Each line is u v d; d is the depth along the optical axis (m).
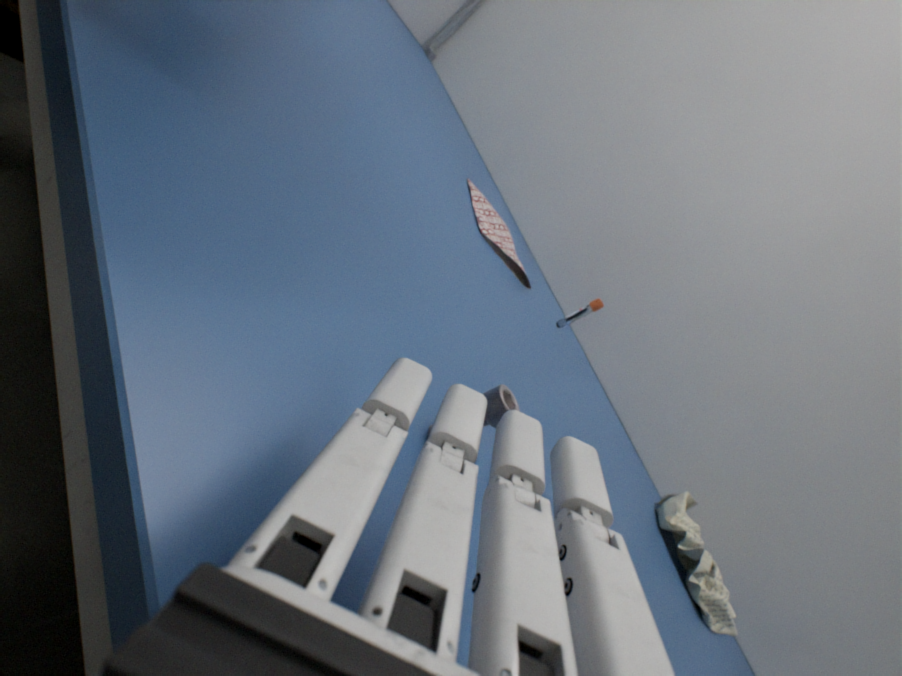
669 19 0.729
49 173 0.164
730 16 0.682
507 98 0.882
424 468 0.088
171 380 0.110
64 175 0.128
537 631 0.063
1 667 0.531
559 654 0.062
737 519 0.628
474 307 0.353
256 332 0.142
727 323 0.653
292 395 0.141
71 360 0.139
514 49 0.882
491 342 0.346
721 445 0.645
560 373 0.508
